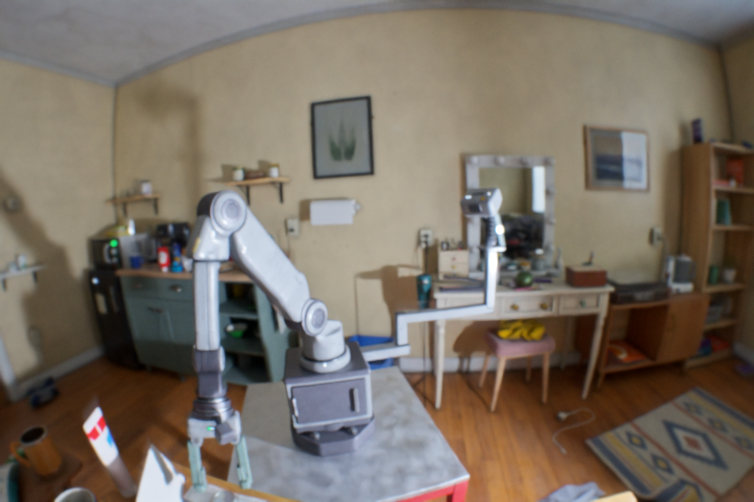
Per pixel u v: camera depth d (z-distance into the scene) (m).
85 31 1.276
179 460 1.171
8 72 1.087
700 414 1.051
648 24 1.428
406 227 1.997
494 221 0.764
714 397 1.114
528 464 1.146
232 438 0.362
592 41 1.584
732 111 1.378
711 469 0.702
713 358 1.459
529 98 1.742
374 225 2.027
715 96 1.425
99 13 1.174
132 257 1.835
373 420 0.716
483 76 1.767
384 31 1.811
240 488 0.425
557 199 1.815
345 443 0.640
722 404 1.030
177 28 1.648
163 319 1.800
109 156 2.254
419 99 1.856
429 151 1.900
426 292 1.665
